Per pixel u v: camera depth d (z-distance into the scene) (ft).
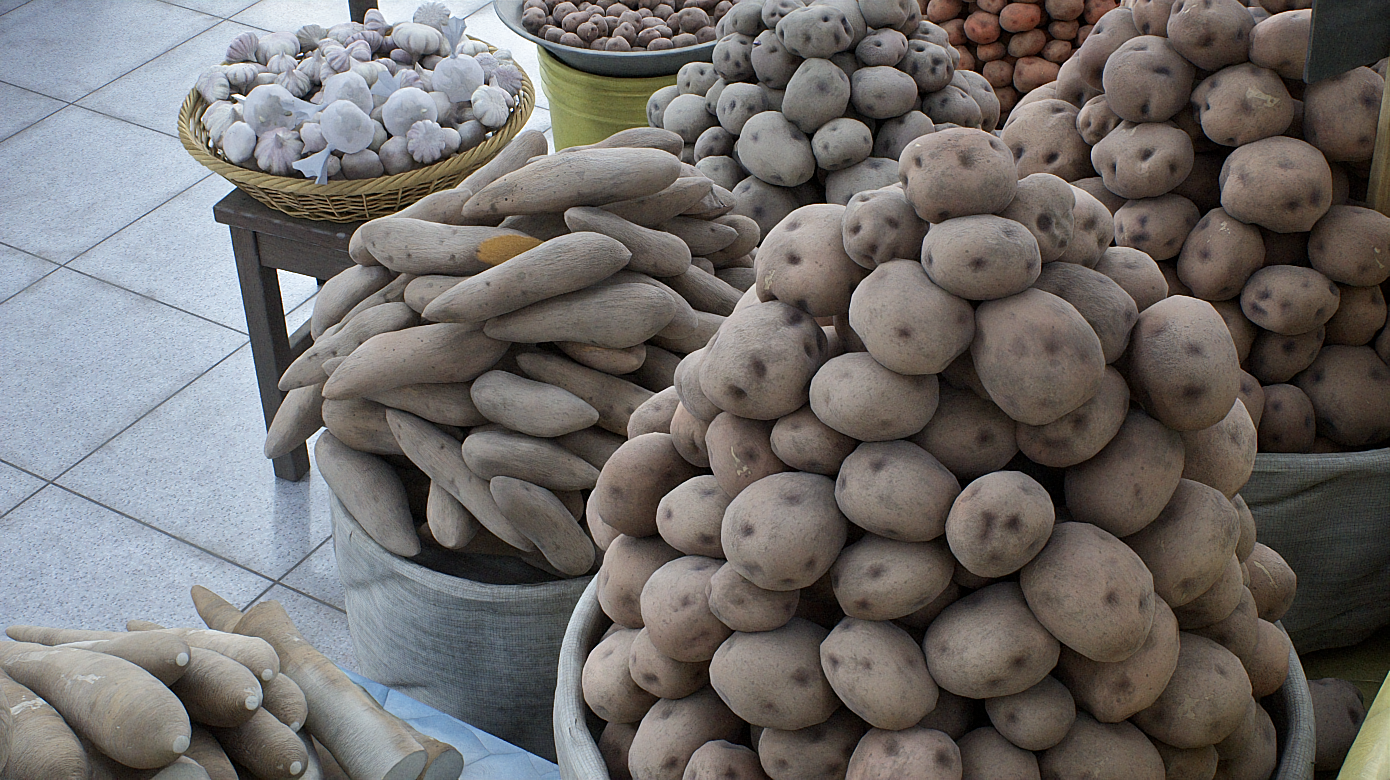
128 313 9.917
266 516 8.586
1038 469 3.955
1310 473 4.917
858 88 6.945
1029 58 8.135
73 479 8.831
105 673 4.158
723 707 4.029
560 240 5.544
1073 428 3.661
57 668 4.283
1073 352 3.557
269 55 8.282
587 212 5.655
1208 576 3.787
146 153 11.259
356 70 7.905
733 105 7.070
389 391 5.810
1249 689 3.867
